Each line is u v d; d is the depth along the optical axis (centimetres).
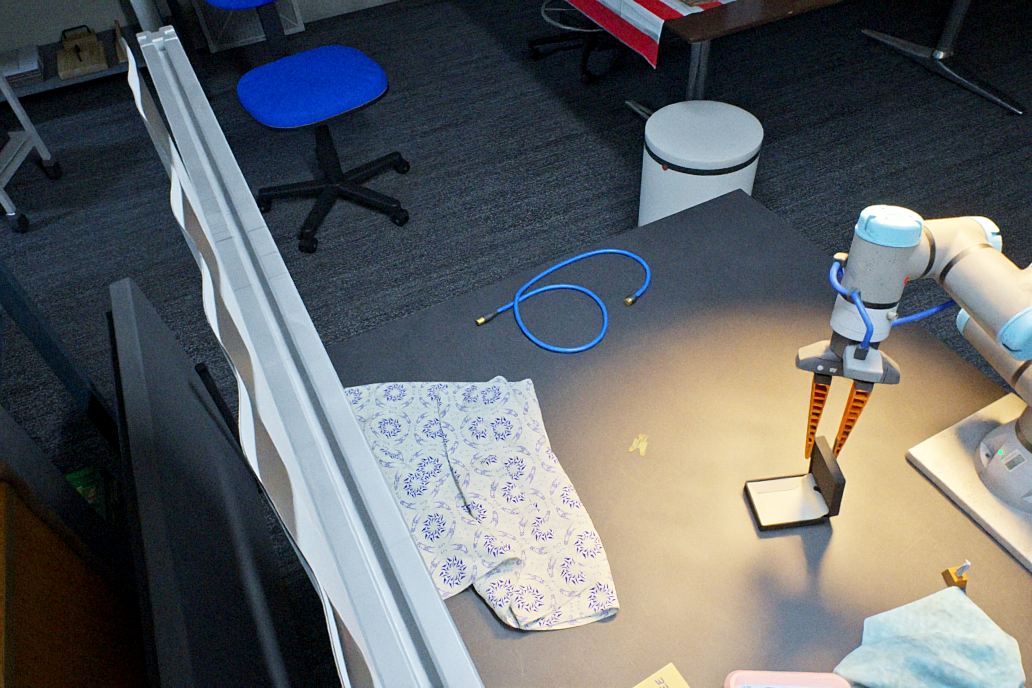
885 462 103.4
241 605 134.5
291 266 258.6
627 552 96.4
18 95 319.9
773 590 91.8
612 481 103.8
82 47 339.5
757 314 124.6
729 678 80.7
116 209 288.6
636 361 118.9
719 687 84.3
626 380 116.3
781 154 288.7
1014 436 94.2
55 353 157.6
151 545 113.8
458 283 247.5
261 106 230.8
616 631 89.4
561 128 310.8
